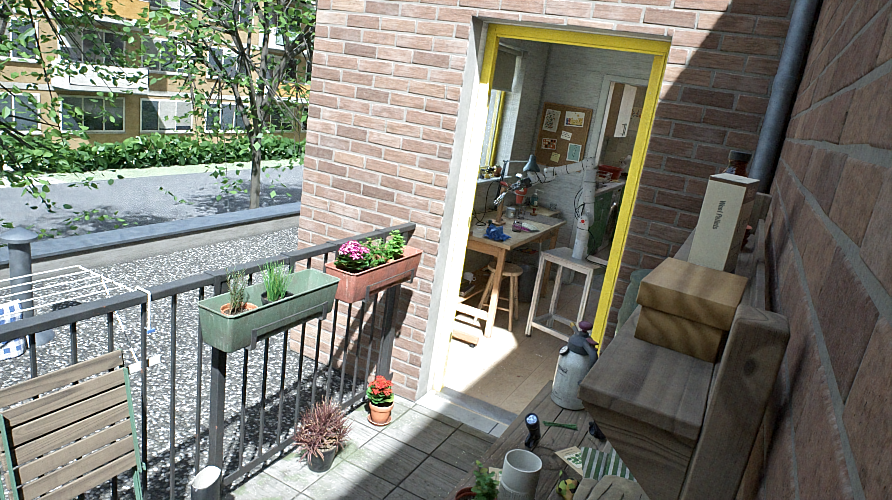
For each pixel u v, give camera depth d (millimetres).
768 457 539
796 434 439
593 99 5697
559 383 1861
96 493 2392
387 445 3017
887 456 240
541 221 5252
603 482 844
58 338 3546
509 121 5558
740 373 518
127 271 4734
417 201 3211
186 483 2534
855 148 560
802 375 492
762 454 591
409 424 3232
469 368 3984
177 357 3552
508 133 5583
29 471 1564
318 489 2623
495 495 1218
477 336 4307
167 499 2425
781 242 1087
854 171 520
